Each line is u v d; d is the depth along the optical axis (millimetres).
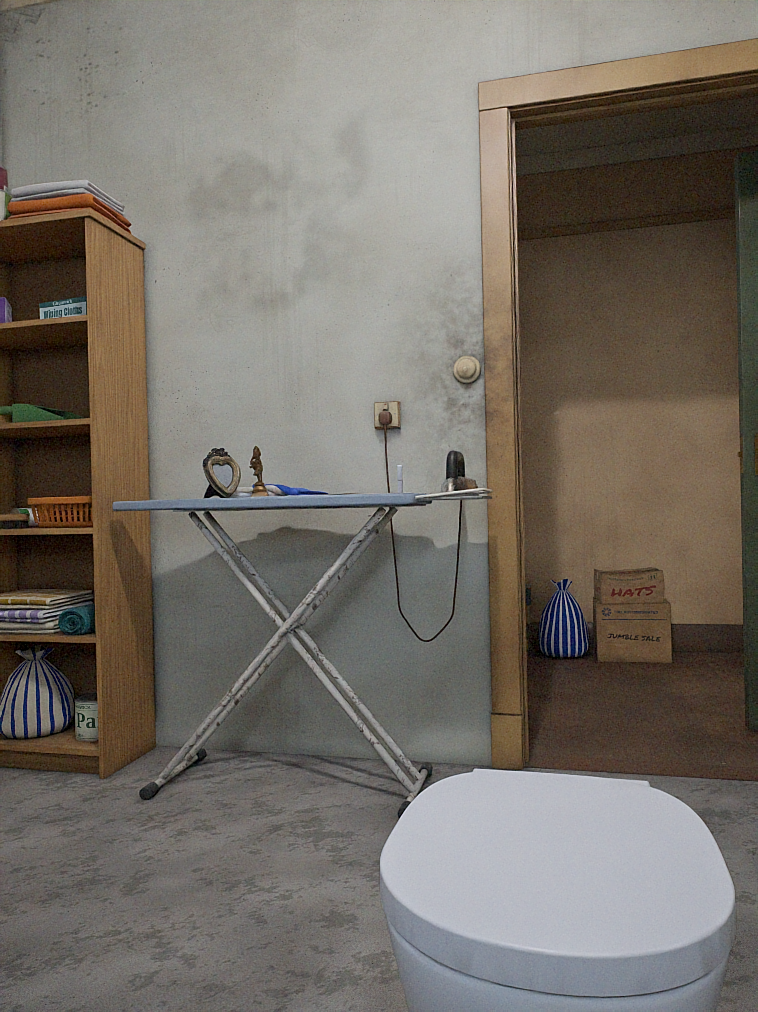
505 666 2251
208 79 2478
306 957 1334
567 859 786
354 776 2221
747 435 2542
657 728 2617
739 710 2815
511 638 2245
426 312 2313
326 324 2391
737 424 3849
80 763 2304
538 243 4078
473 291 2277
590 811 906
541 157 4014
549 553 4086
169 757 2430
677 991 639
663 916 677
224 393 2480
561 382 4058
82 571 2587
